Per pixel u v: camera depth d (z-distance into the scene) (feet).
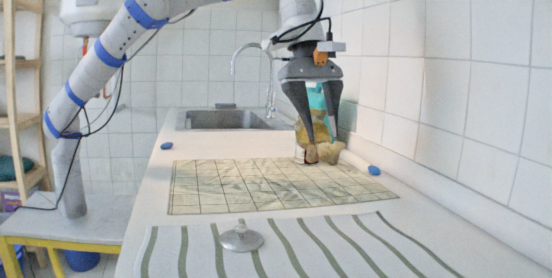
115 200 3.188
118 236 2.489
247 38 6.219
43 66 5.273
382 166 2.795
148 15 1.990
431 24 2.144
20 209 2.560
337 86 2.013
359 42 3.239
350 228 1.739
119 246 2.446
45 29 5.115
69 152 2.557
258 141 3.681
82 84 2.217
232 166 2.748
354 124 3.406
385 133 2.839
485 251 1.381
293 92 1.821
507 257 1.284
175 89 6.086
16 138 4.278
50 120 2.363
